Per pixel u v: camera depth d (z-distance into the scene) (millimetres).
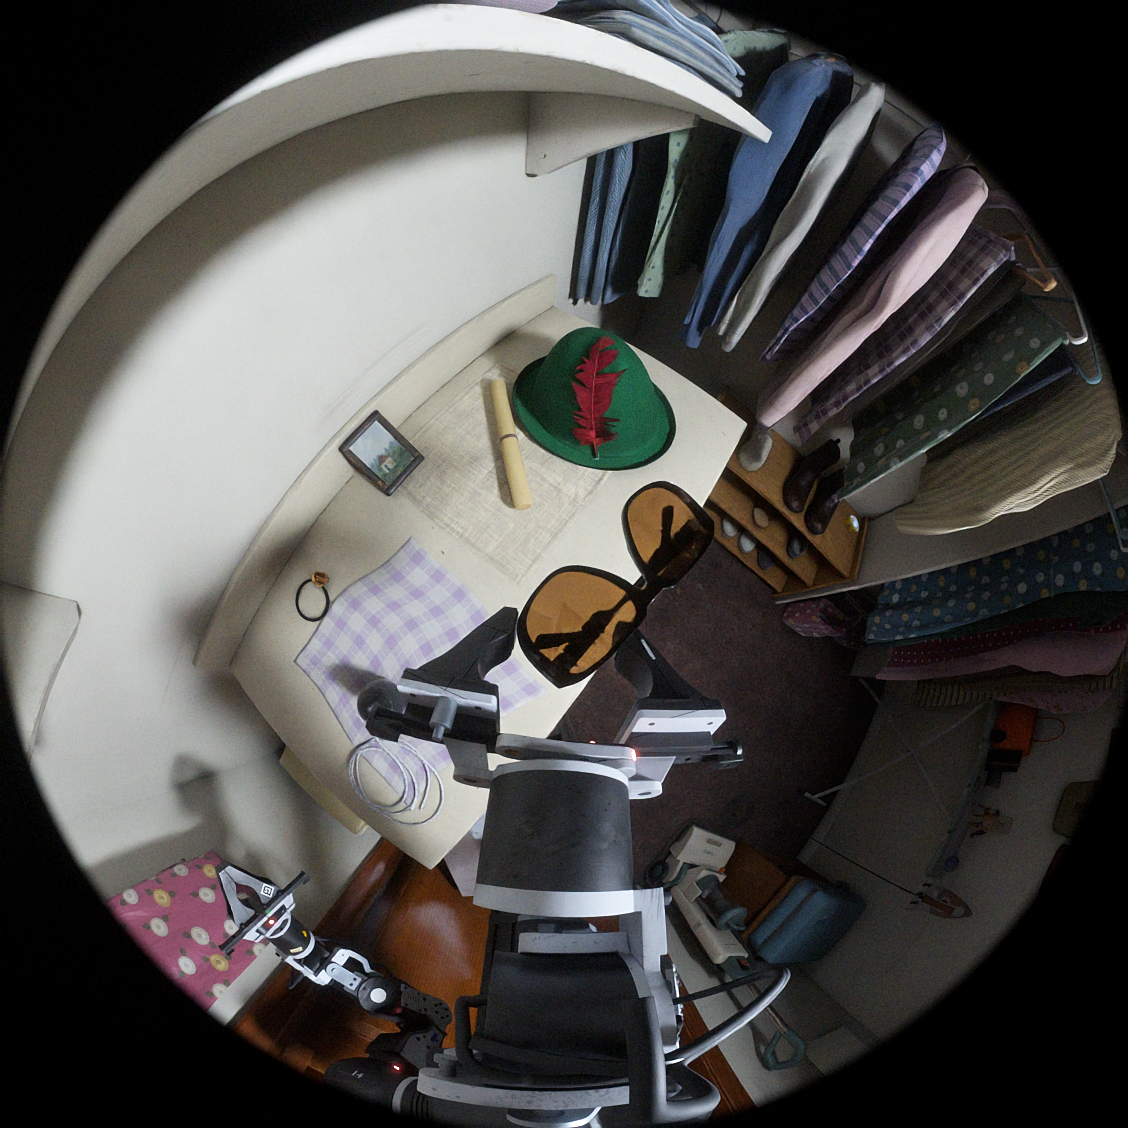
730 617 1313
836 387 438
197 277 68
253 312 141
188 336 96
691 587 1324
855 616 1141
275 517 308
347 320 241
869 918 401
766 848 1065
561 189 284
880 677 818
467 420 440
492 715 124
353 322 250
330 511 391
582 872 67
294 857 331
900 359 251
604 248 399
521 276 406
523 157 196
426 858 299
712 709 128
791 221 197
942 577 541
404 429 429
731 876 912
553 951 55
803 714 1244
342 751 322
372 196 139
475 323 402
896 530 771
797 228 195
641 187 295
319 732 323
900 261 131
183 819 172
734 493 1136
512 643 178
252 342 161
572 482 428
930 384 320
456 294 341
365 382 330
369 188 128
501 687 367
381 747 331
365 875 418
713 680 1245
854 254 169
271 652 336
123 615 122
